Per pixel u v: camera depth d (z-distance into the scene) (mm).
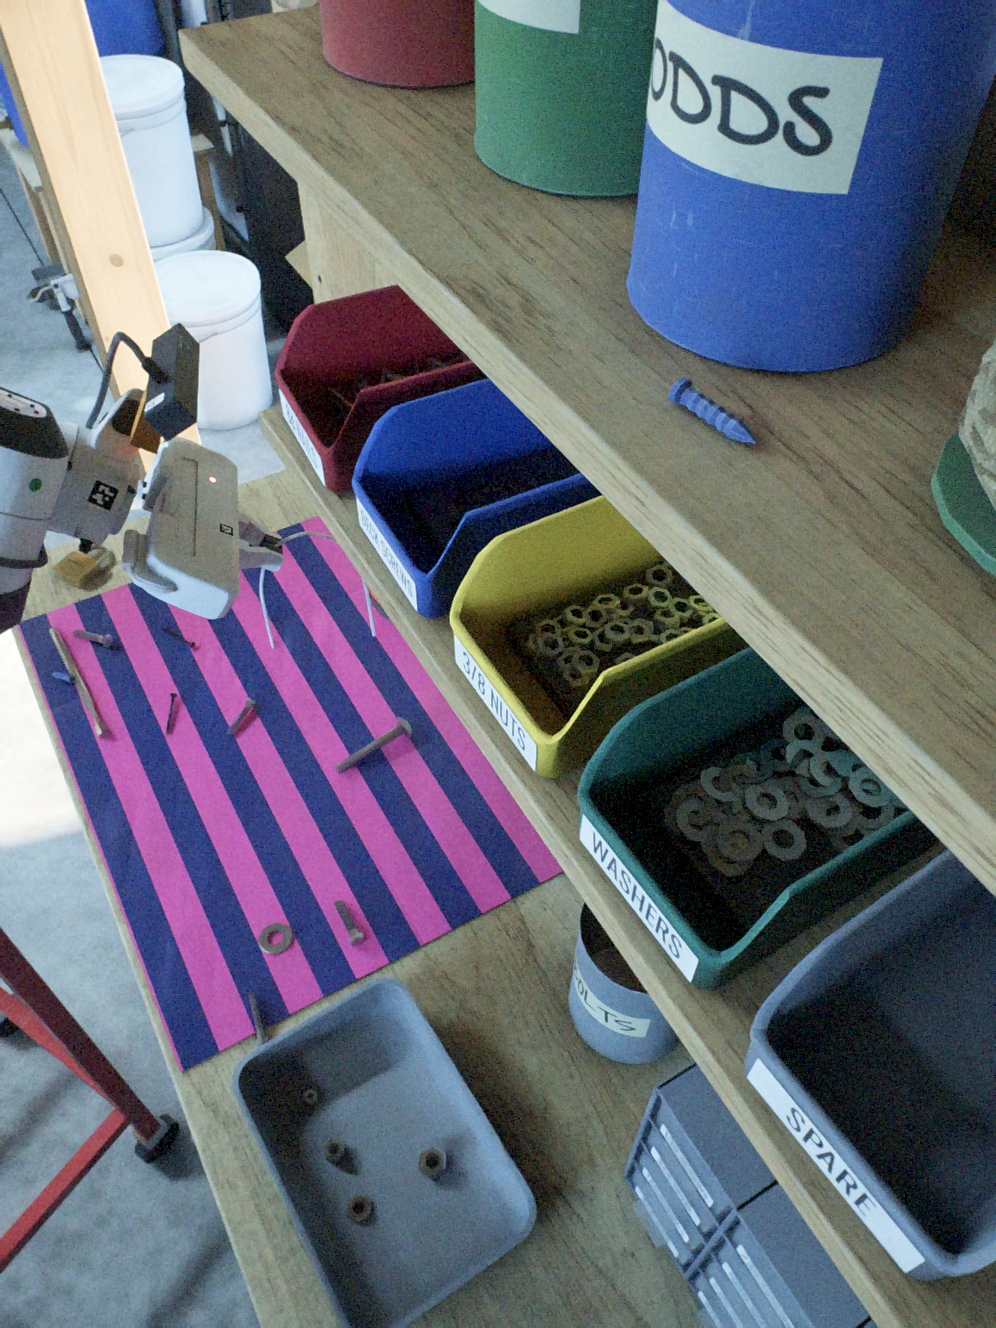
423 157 440
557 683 537
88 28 1701
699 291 327
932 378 335
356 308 683
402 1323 672
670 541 298
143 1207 1562
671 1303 714
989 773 234
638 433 315
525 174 417
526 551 541
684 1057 825
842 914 472
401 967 872
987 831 227
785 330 324
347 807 973
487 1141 758
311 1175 764
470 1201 754
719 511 292
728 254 313
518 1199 741
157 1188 1579
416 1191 758
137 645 1104
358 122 462
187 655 1095
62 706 1049
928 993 444
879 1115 411
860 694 249
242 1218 747
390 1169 767
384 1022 840
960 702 247
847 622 264
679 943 438
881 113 275
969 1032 433
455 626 537
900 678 252
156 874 925
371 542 633
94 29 2650
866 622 264
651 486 299
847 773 494
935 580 274
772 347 329
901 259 314
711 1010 442
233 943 883
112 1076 1367
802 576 275
